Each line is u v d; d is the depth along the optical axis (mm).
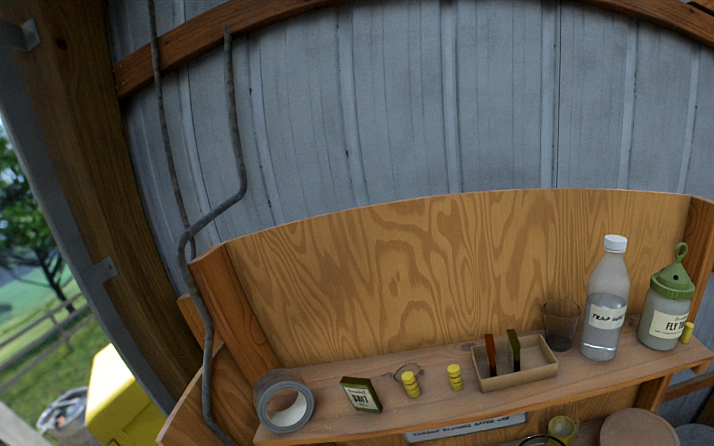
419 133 532
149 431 460
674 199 579
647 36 495
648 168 718
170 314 419
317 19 302
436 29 404
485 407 484
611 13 450
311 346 529
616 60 527
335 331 530
